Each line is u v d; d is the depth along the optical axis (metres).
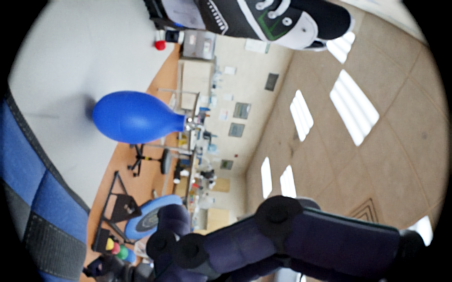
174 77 4.495
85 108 0.166
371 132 1.984
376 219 1.773
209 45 4.189
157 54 0.379
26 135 0.077
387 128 1.710
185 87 5.037
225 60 5.047
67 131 0.140
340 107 2.706
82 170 0.173
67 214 0.113
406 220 1.220
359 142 2.206
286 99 5.089
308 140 3.684
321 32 0.224
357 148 2.229
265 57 4.922
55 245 0.087
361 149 2.156
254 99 5.939
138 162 2.441
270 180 5.513
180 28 0.314
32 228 0.075
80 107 0.156
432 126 1.056
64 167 0.139
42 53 0.085
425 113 1.145
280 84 5.503
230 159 8.036
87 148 0.181
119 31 0.195
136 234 1.999
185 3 0.230
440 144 0.949
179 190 7.072
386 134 1.722
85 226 0.140
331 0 2.747
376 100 1.908
